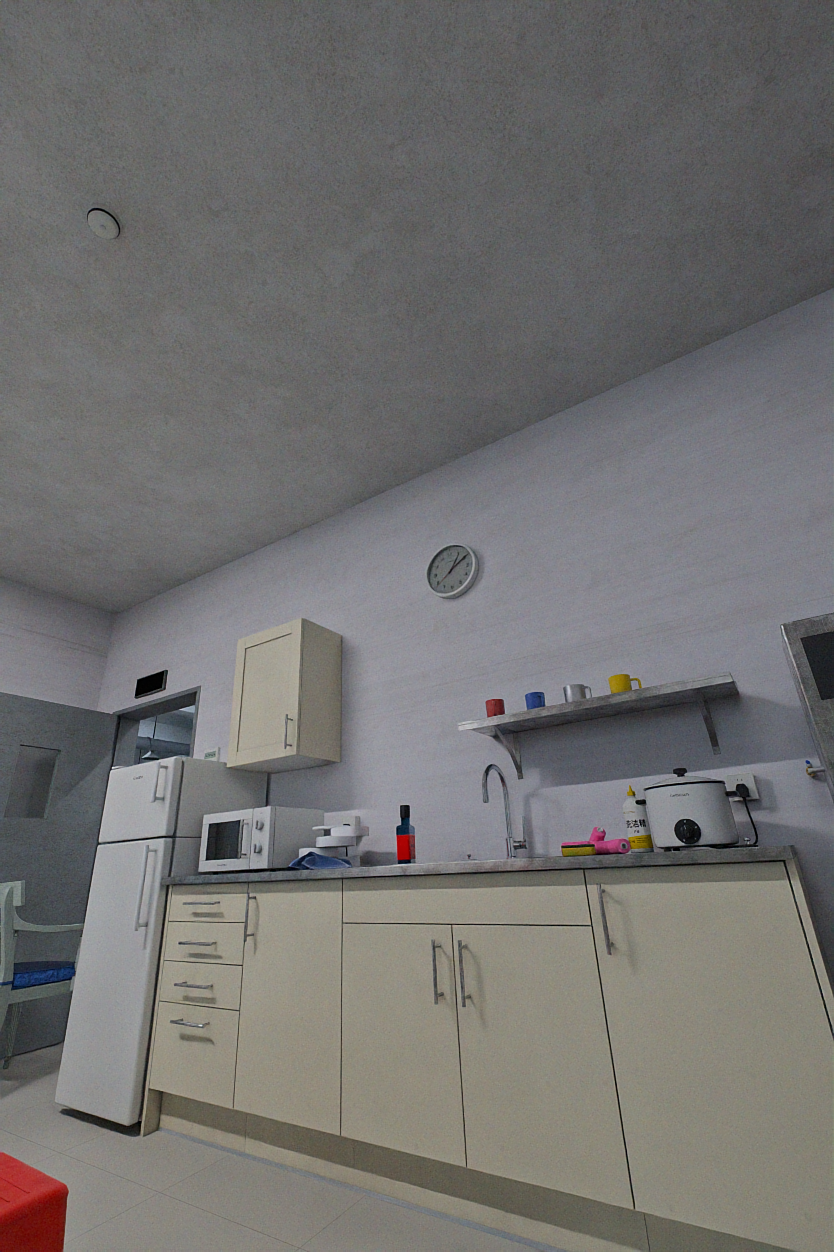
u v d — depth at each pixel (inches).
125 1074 86.98
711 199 76.52
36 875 138.41
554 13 58.91
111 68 61.24
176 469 122.10
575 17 59.27
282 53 60.78
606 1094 54.28
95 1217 64.36
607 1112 53.80
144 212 74.65
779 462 85.75
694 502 91.07
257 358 96.71
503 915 64.91
